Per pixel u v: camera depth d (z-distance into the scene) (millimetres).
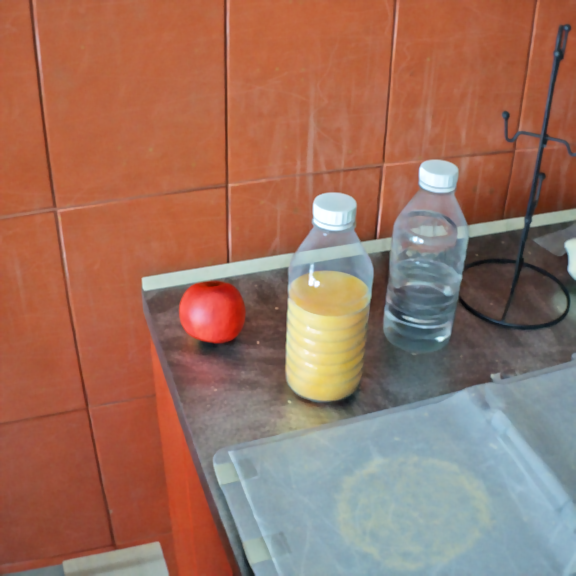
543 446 709
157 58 816
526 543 612
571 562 592
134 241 929
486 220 1099
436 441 716
